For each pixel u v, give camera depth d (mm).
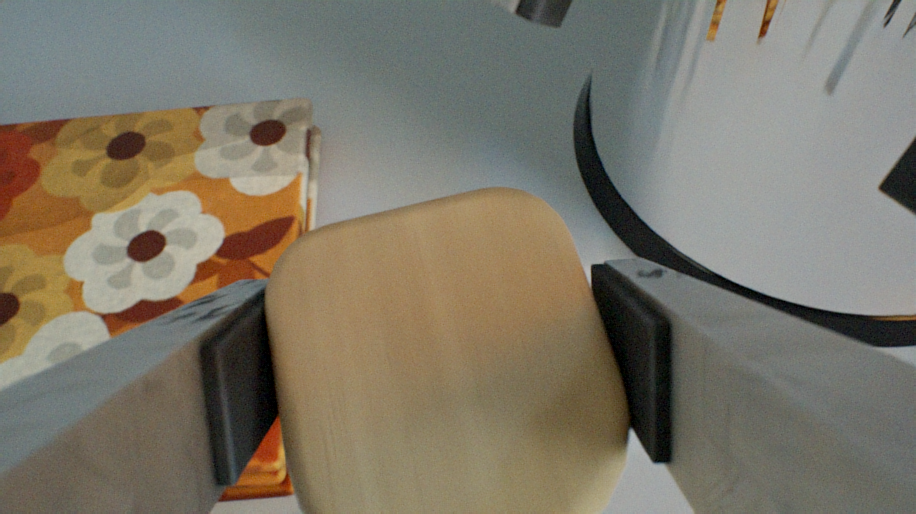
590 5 434
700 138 257
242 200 322
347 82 408
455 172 364
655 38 252
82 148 348
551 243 85
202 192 327
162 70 425
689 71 243
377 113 392
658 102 267
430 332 81
